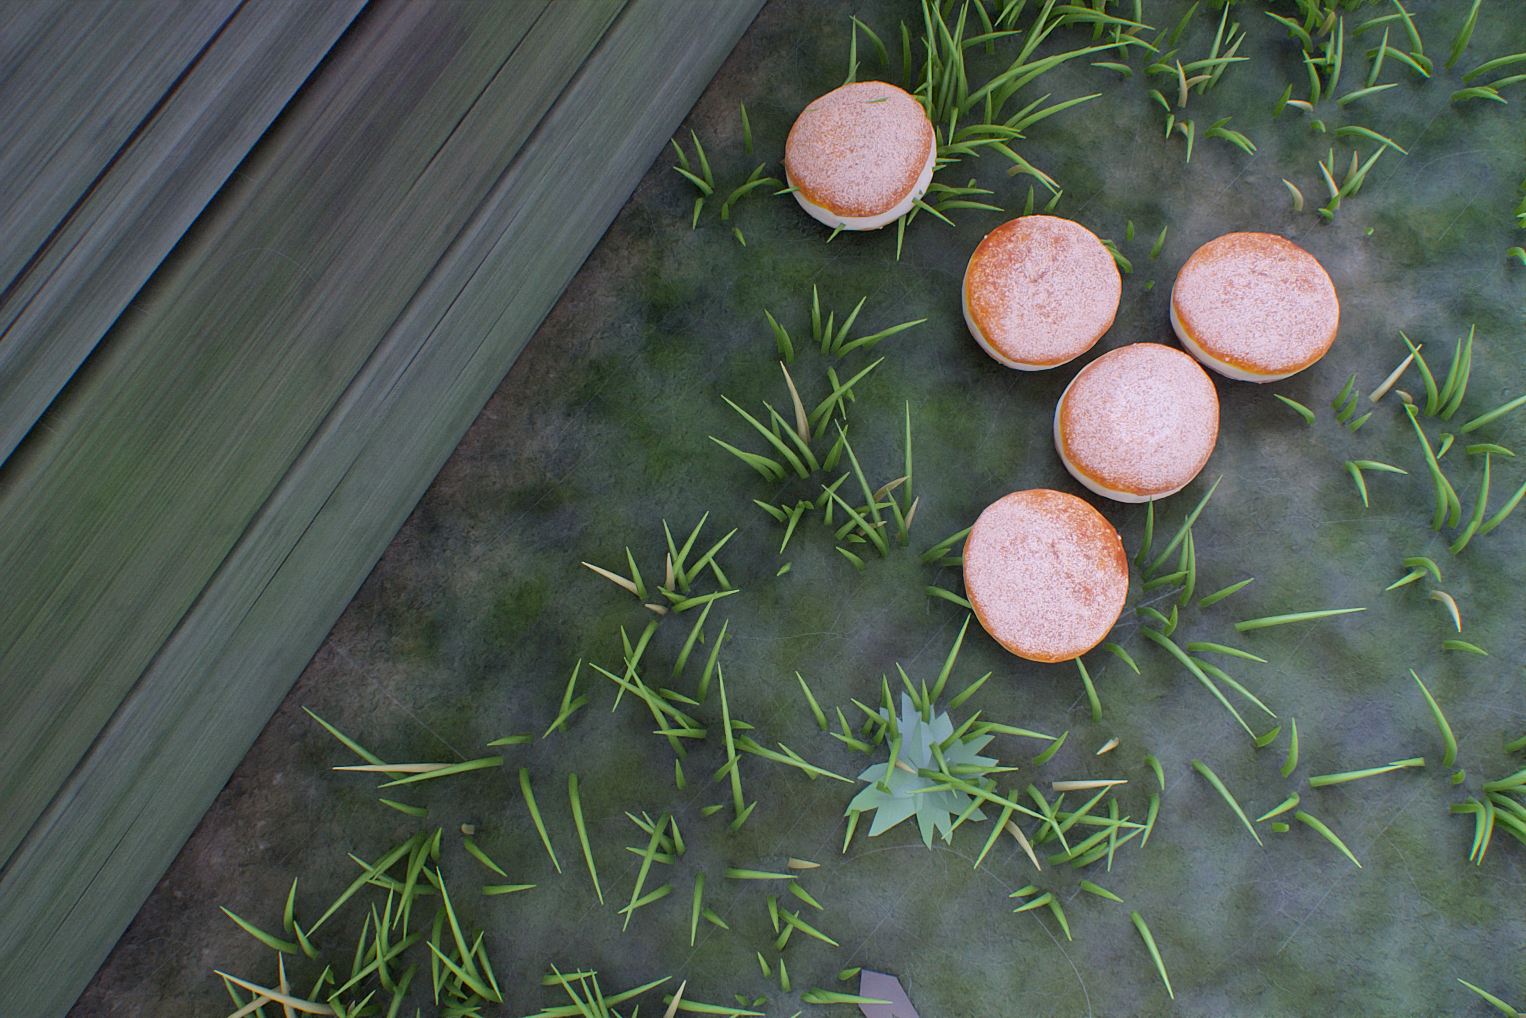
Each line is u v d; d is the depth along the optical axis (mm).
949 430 654
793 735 611
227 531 469
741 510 641
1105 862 596
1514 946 586
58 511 370
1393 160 696
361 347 490
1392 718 614
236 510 467
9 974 496
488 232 541
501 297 592
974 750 609
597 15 525
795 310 670
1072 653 580
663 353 663
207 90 334
